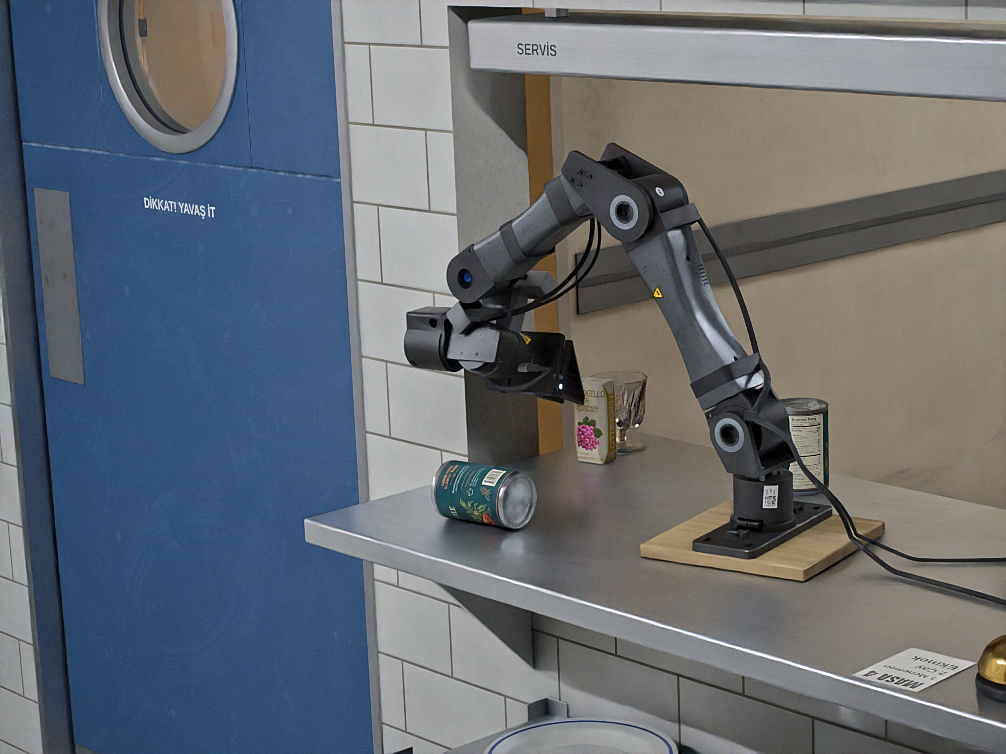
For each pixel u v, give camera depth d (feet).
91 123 11.273
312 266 10.147
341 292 10.025
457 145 9.114
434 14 9.045
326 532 8.730
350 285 9.731
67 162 11.501
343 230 9.937
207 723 11.464
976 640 7.169
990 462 18.172
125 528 11.713
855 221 16.622
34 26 11.504
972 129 17.432
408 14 9.161
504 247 8.572
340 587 10.421
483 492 8.507
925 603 7.537
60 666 12.427
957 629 7.276
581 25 8.409
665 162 15.254
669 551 8.080
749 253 15.903
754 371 8.184
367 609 10.052
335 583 10.444
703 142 15.472
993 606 7.479
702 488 9.005
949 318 17.560
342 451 10.226
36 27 11.492
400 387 9.624
